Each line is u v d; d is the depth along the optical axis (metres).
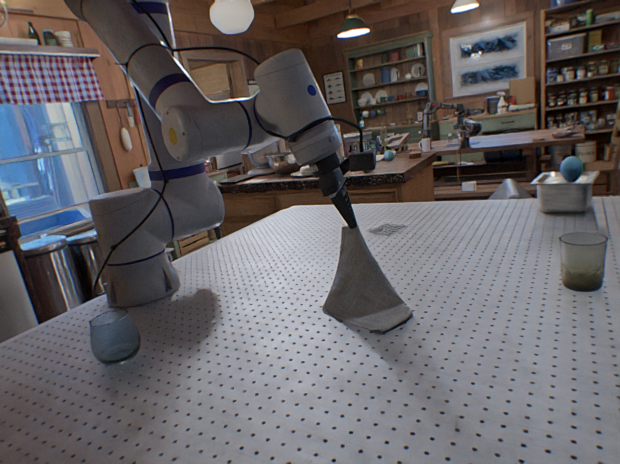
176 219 1.182
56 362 0.896
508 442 0.519
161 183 1.185
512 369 0.649
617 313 0.751
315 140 0.789
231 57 5.457
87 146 3.913
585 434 0.513
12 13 3.293
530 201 1.516
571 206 1.294
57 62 3.493
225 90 8.118
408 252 1.207
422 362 0.701
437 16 6.171
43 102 3.411
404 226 1.431
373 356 0.739
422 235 1.334
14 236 2.742
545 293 0.861
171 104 0.791
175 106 0.774
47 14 3.491
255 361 0.781
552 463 0.482
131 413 0.689
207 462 0.563
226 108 0.812
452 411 0.584
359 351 0.761
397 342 0.770
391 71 6.679
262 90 0.795
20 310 2.747
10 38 3.141
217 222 1.294
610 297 0.807
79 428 0.672
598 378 0.602
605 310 0.766
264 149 2.755
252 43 5.864
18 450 0.648
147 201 1.135
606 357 0.643
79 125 3.882
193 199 1.209
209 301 1.086
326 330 0.851
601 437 0.505
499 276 0.968
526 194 1.859
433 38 6.281
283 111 0.783
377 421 0.587
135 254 1.120
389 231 1.405
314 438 0.575
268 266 1.275
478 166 4.769
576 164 1.299
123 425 0.663
